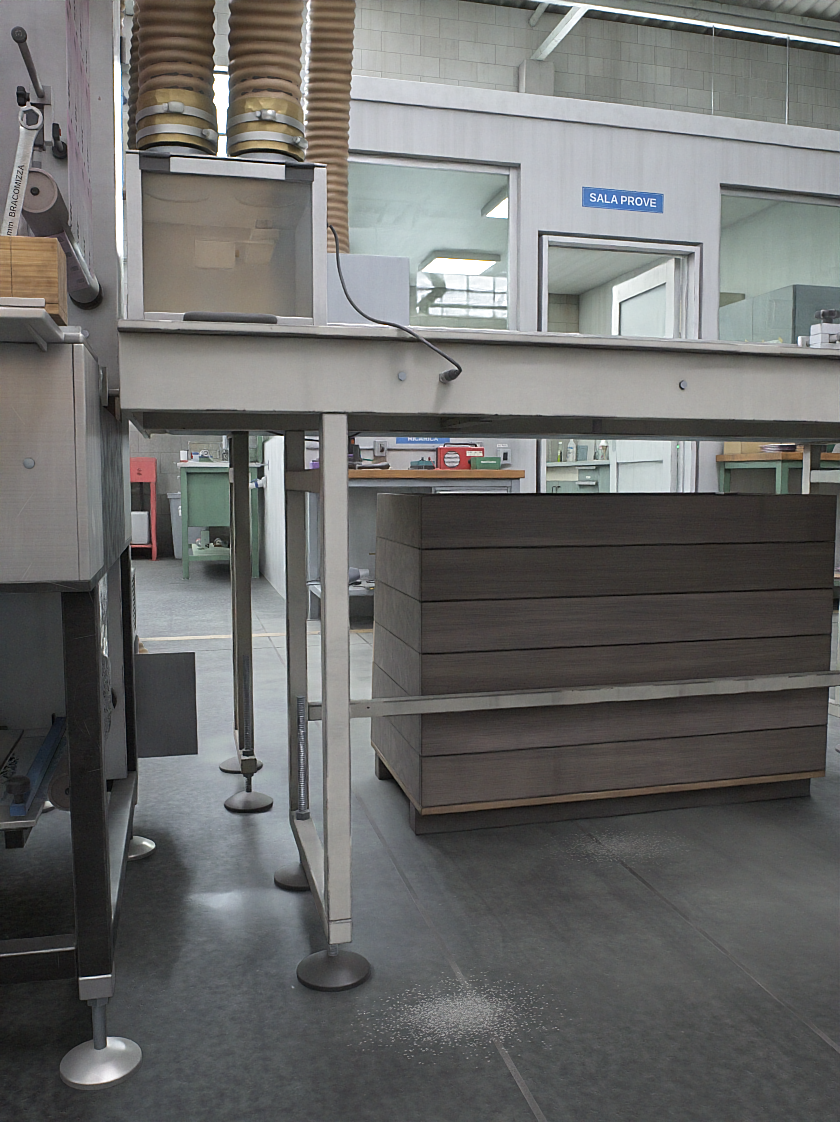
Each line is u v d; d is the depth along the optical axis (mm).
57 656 1728
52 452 1012
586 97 9866
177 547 8803
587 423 1834
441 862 1811
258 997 1330
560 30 8851
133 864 1795
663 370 1364
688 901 1636
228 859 1823
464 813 1972
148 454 9097
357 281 1818
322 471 1260
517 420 1798
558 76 9771
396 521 2050
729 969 1403
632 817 2051
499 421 1789
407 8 9322
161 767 2409
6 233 911
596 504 1929
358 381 1256
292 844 1900
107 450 1308
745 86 10309
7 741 1567
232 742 2643
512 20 9597
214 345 1206
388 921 1566
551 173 5148
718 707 2043
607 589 1952
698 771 2045
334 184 2223
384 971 1404
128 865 1790
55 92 1681
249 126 1372
